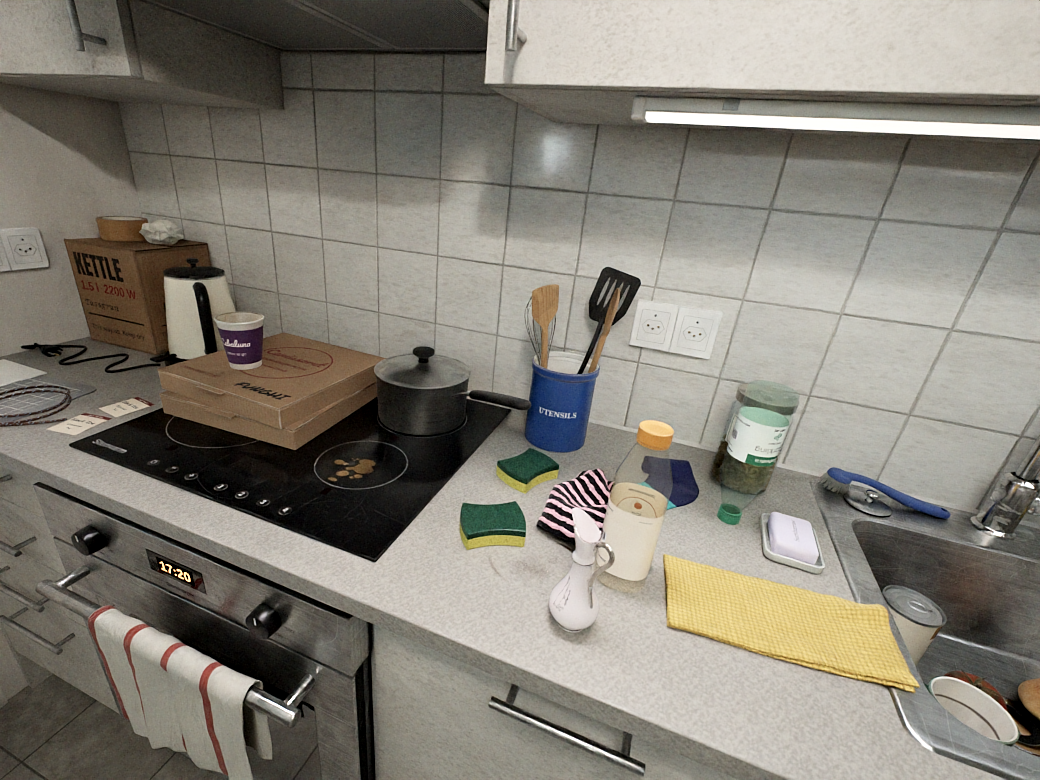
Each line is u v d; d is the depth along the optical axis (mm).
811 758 437
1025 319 716
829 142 726
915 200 713
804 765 431
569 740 504
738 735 450
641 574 584
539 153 880
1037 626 744
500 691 583
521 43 546
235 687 624
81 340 1225
